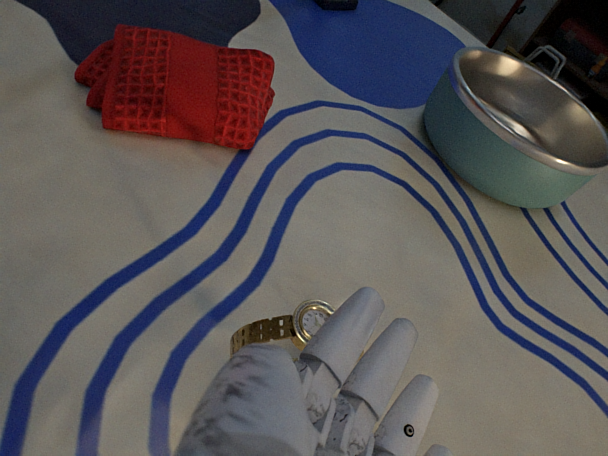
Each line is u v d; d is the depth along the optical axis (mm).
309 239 278
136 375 194
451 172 382
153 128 278
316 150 337
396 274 284
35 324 192
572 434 252
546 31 2223
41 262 211
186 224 254
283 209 287
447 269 303
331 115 374
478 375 256
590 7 2173
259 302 238
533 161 322
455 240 326
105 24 349
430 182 362
